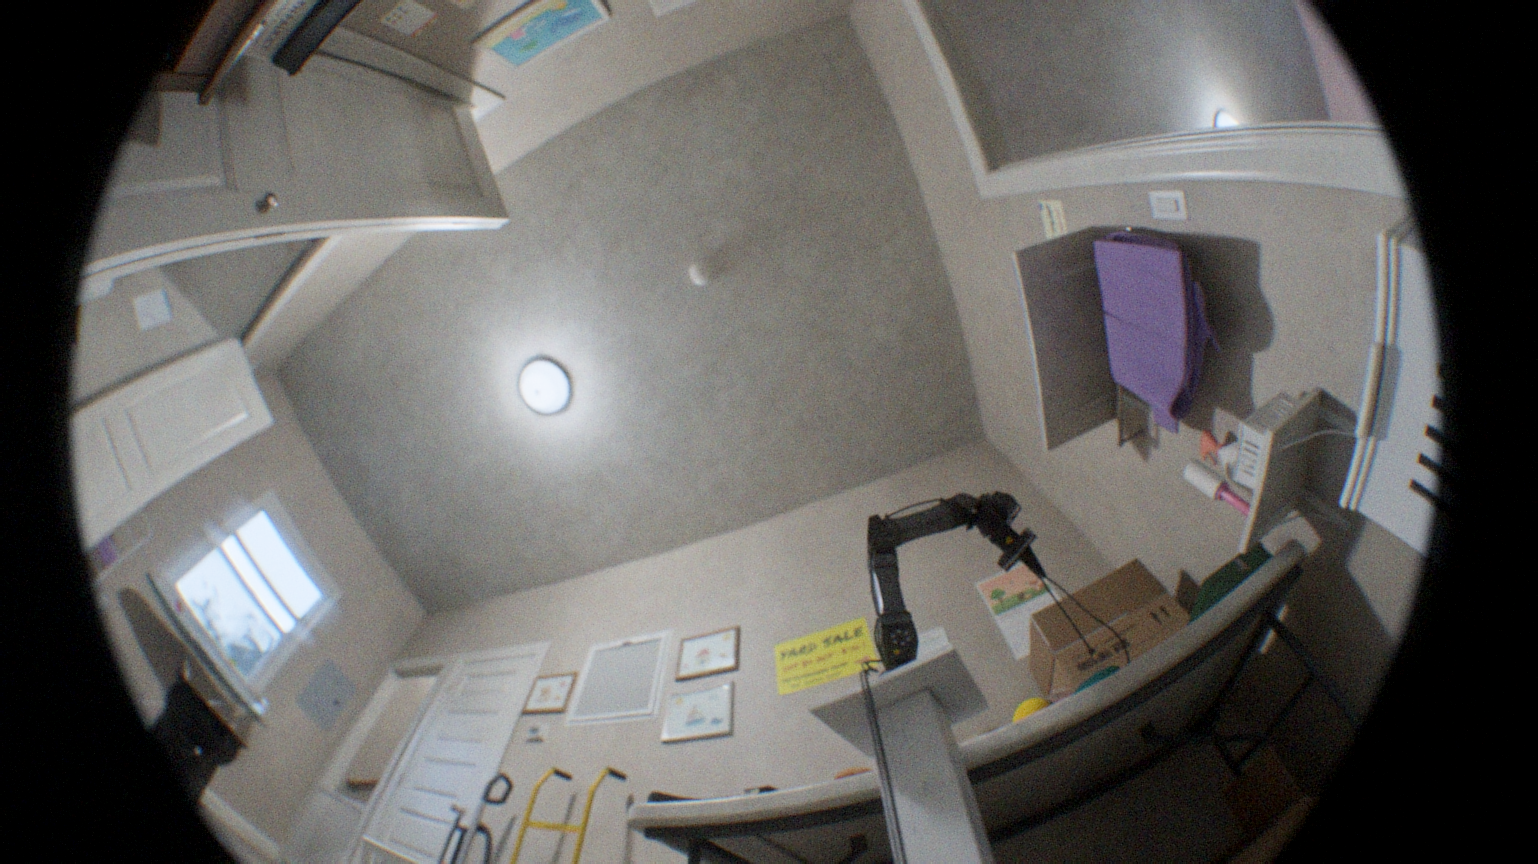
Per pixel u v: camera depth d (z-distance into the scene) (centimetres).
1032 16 166.3
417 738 179.5
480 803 115.7
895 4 131.0
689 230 218.4
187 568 124.3
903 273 226.2
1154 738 58.1
